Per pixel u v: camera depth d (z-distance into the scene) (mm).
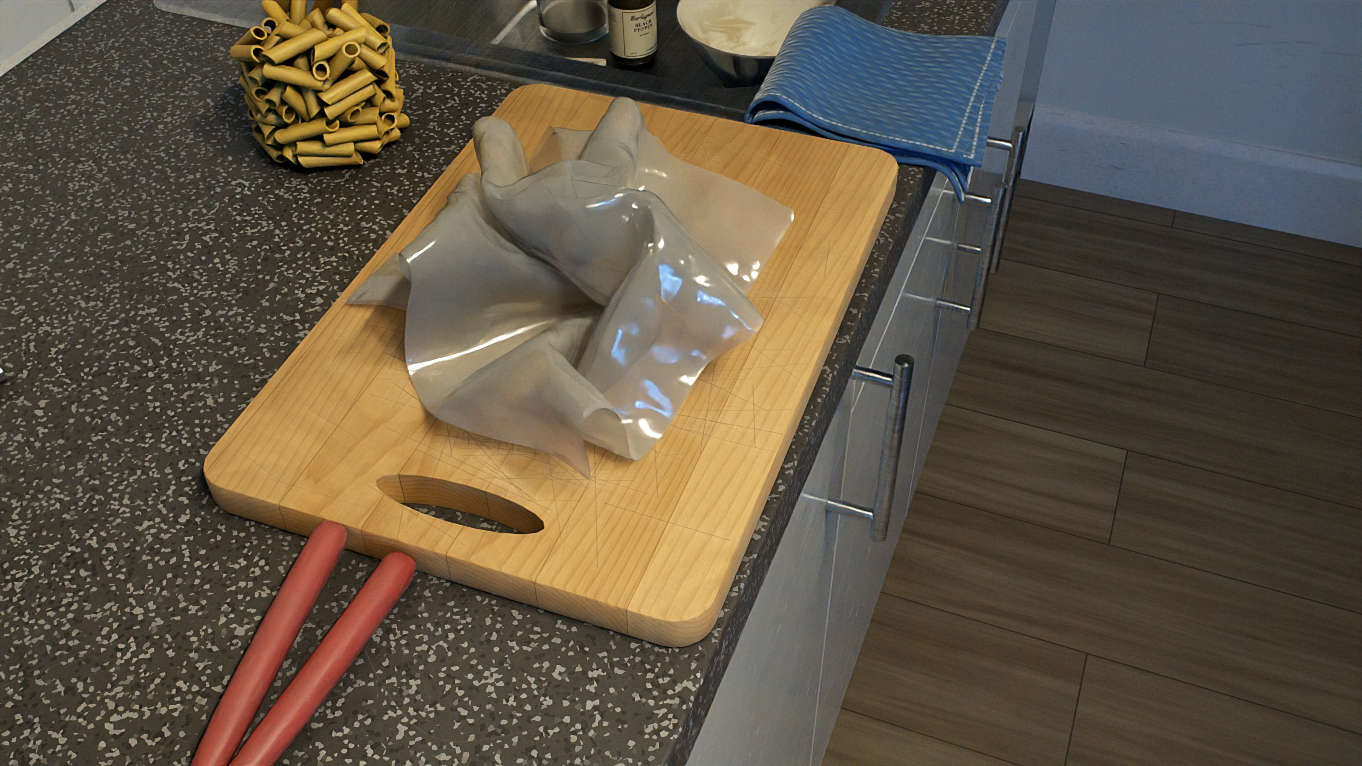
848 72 858
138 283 732
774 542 626
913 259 1020
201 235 762
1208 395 1920
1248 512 1763
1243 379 1943
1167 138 2161
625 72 878
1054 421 1888
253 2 952
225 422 654
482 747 524
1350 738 1521
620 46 1193
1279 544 1724
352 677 548
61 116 853
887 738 1530
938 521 1759
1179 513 1763
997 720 1544
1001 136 1498
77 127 844
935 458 1840
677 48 1230
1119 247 2167
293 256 747
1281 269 2121
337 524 575
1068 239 2183
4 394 671
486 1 1218
